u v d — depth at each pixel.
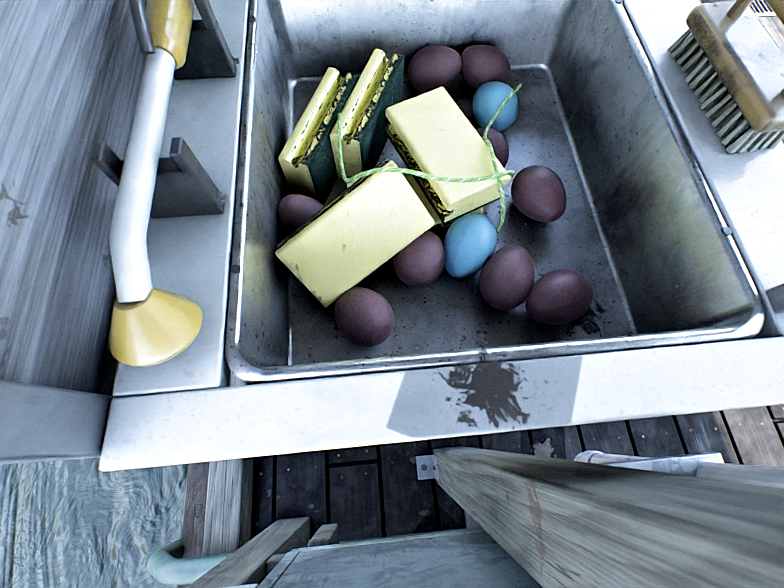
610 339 0.288
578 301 0.395
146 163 0.253
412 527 1.015
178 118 0.360
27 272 0.236
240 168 0.341
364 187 0.375
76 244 0.277
